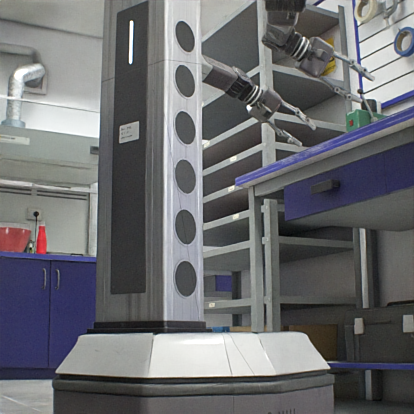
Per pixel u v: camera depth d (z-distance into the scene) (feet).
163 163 3.588
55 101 16.042
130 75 3.835
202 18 15.967
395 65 8.114
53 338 12.845
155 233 3.544
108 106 3.920
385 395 7.865
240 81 6.153
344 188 6.059
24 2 14.927
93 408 3.291
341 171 6.117
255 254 7.288
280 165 6.762
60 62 16.280
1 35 15.624
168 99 3.675
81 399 3.350
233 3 15.229
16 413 6.864
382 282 8.116
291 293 9.776
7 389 10.100
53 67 16.164
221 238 10.109
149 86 3.738
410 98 7.926
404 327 6.418
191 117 3.830
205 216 10.439
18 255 12.725
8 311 12.503
